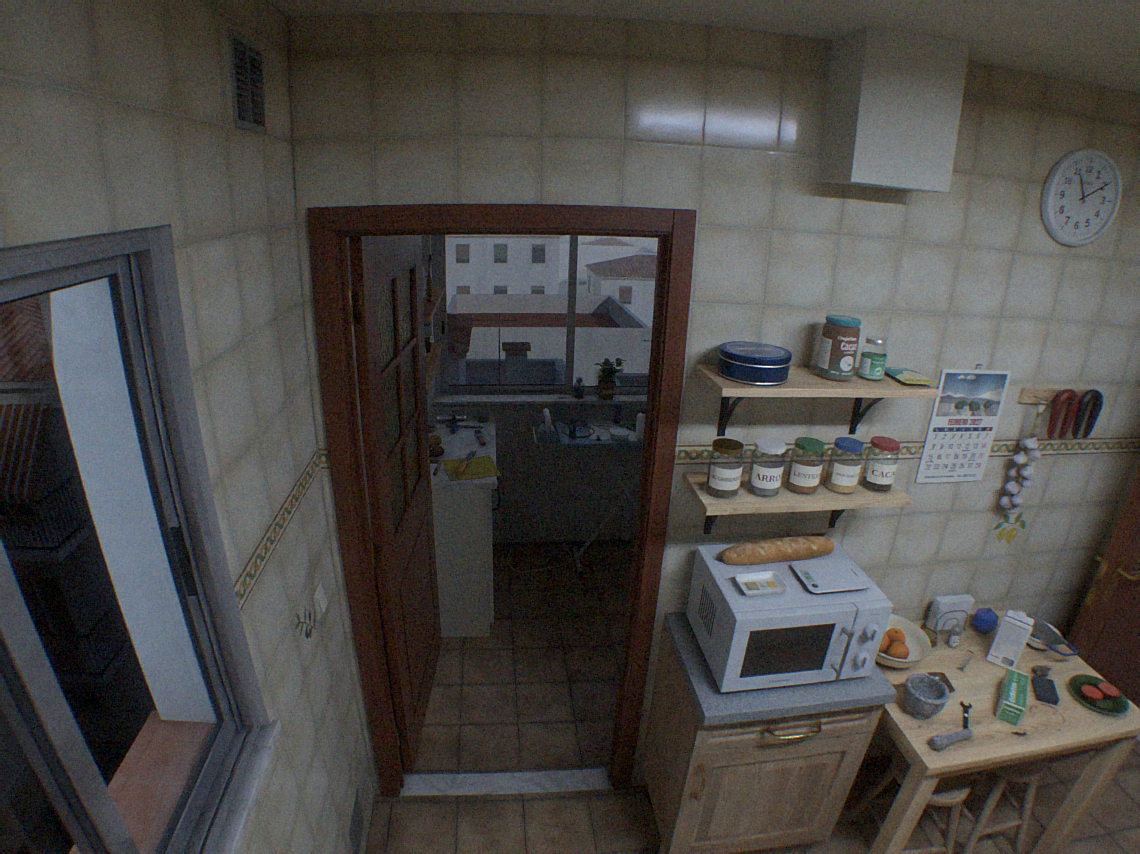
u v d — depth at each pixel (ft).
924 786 5.035
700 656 5.776
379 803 7.139
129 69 2.291
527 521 13.025
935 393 4.933
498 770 7.714
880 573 6.500
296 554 4.797
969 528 6.386
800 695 5.235
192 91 2.869
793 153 4.836
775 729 5.367
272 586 4.206
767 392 4.822
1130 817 6.435
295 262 4.789
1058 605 6.995
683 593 6.366
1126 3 2.887
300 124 4.508
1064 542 6.610
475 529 9.535
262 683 3.883
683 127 4.717
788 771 5.610
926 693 5.540
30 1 1.679
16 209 1.725
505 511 12.902
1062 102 4.749
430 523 8.995
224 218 3.388
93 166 2.117
